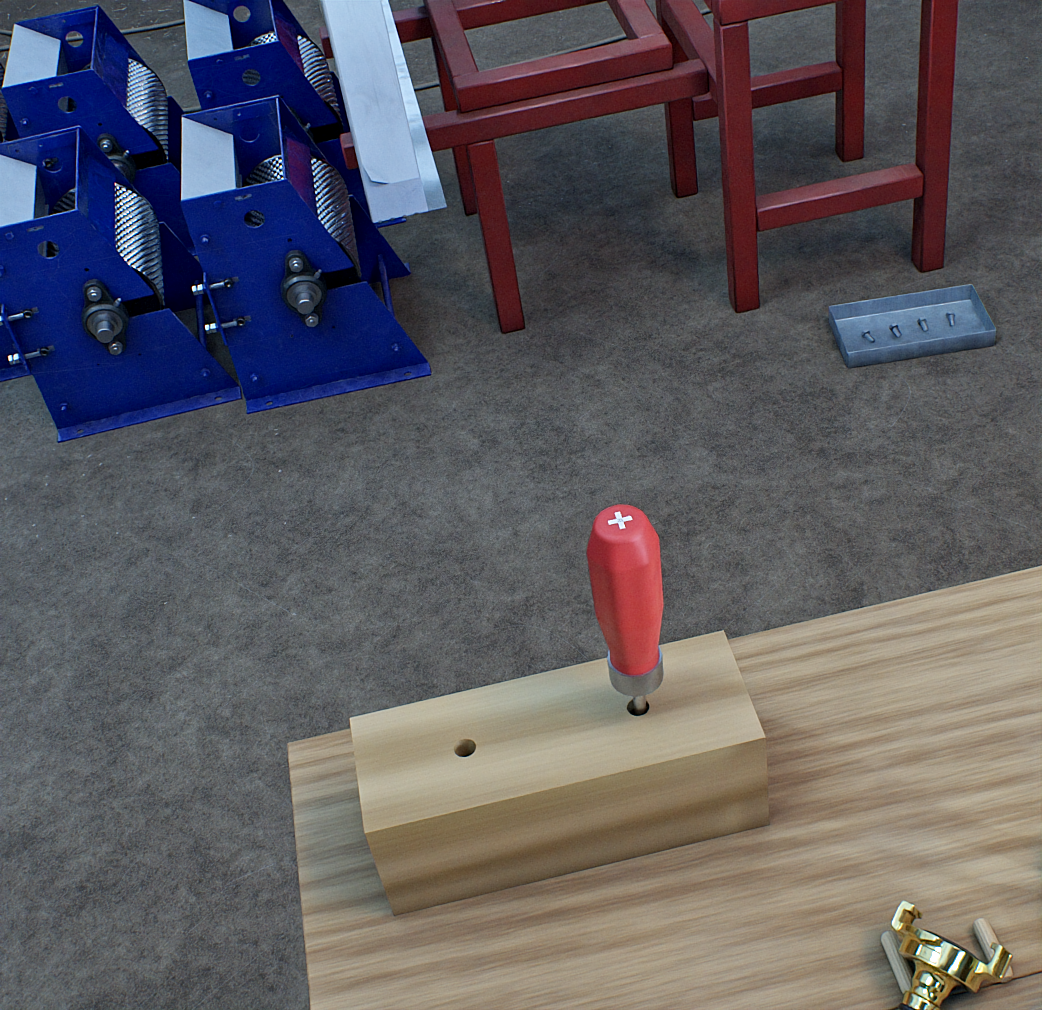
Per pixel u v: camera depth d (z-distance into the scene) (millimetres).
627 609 659
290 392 2358
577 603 1956
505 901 741
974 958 653
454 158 2606
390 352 2345
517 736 726
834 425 2146
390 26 2406
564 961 713
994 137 2650
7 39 3506
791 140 2727
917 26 2986
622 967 707
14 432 2381
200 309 2475
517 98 2165
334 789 804
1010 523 1962
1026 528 1952
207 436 2310
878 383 2201
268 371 2329
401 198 1976
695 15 2300
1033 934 693
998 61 2844
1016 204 2491
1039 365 2185
